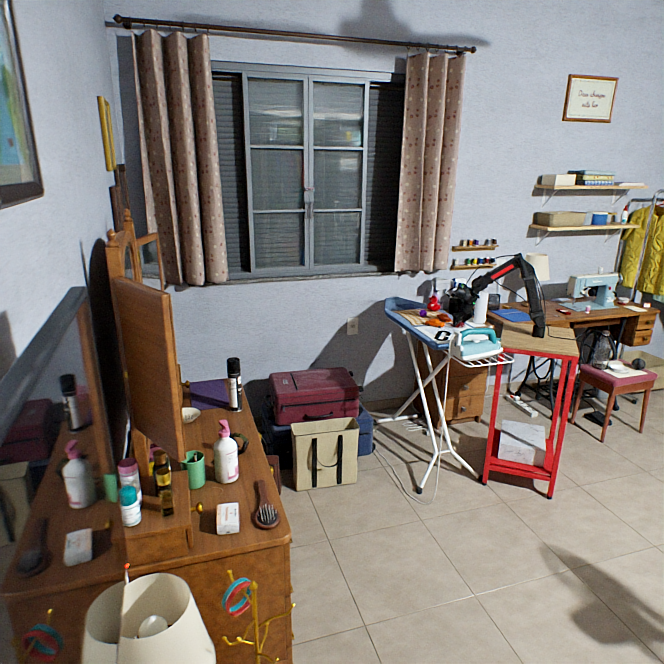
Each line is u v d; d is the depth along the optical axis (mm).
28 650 321
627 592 2124
